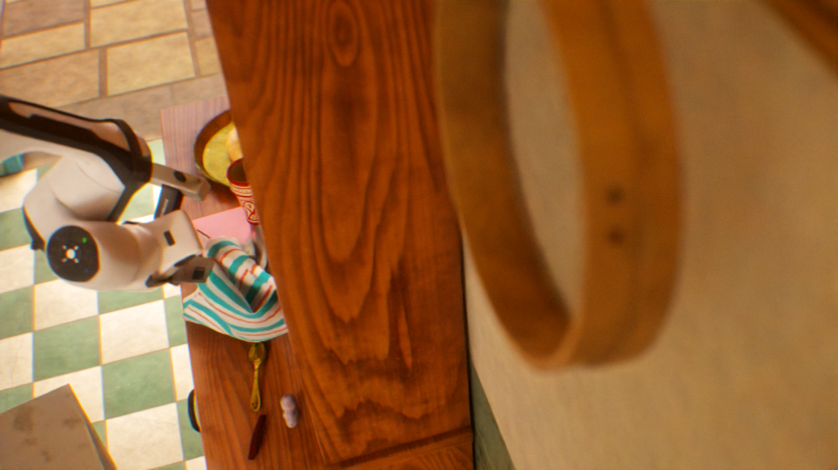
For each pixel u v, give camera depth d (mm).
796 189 409
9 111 977
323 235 1087
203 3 3912
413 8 920
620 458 761
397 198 1088
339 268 1133
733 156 457
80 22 3826
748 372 499
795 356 446
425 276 1195
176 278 1272
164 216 1221
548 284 581
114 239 1110
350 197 1062
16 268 2830
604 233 395
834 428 426
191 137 1935
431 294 1222
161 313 2715
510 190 611
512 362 1075
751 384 499
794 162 405
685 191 521
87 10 3893
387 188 1072
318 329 1194
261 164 987
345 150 1014
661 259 407
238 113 933
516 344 538
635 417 700
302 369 1236
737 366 511
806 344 433
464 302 1286
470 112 599
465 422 1451
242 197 1678
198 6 3895
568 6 385
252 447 1408
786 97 398
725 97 450
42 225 1104
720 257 499
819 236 400
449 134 598
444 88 587
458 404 1411
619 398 726
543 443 1023
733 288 493
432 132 1038
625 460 749
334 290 1156
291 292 1133
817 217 398
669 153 389
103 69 3582
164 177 1256
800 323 434
